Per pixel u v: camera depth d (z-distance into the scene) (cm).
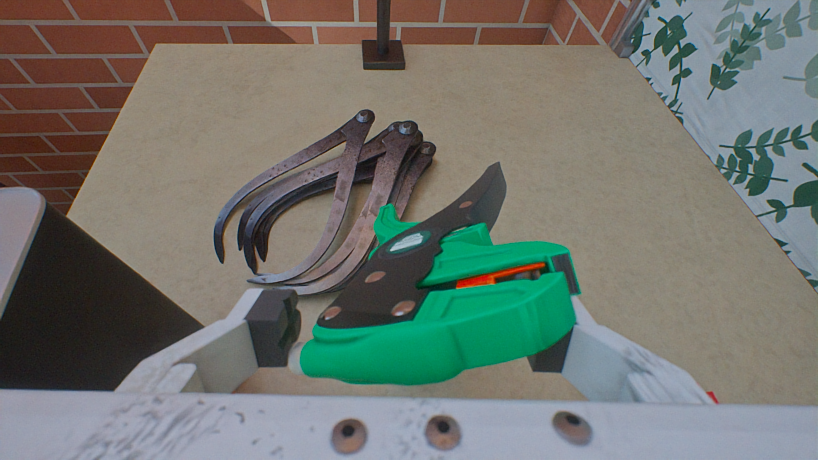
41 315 10.9
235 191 36.3
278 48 51.3
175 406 6.1
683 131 46.0
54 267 11.6
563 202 38.0
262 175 35.6
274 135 41.2
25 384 10.3
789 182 35.4
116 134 39.9
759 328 31.2
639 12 51.8
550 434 5.6
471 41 88.7
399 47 51.0
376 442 5.5
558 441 5.5
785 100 35.3
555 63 53.2
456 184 38.6
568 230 36.0
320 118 43.3
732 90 40.3
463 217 14.6
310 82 47.2
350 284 12.4
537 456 5.3
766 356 29.8
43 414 5.9
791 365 29.5
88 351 12.6
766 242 36.6
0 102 89.3
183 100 43.7
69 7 73.6
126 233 32.9
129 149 38.7
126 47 81.4
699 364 29.1
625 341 8.6
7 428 5.7
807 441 5.4
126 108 42.3
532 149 42.4
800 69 34.0
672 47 47.6
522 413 6.0
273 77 47.4
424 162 37.2
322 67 49.3
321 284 29.3
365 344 8.7
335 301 11.5
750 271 34.5
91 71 85.1
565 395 27.2
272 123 42.3
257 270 31.6
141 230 33.2
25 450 5.4
